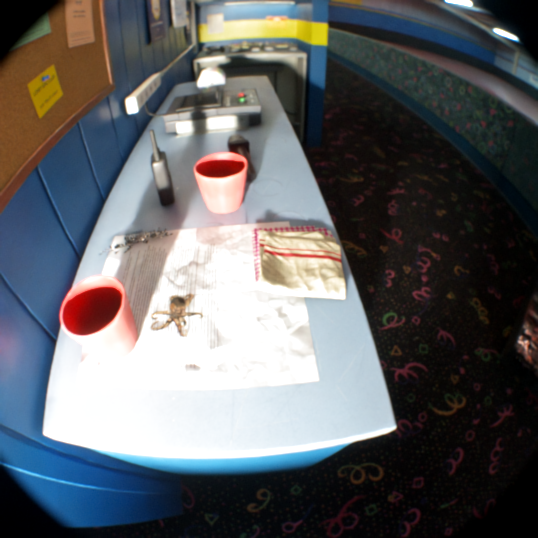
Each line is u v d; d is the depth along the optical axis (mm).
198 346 432
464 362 1275
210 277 520
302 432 346
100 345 353
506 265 1715
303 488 948
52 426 319
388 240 1877
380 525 787
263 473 969
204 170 622
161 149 863
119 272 528
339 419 355
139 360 412
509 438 930
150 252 562
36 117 343
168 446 327
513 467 807
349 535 774
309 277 497
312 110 2456
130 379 390
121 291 390
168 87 1383
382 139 2935
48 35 296
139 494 591
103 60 555
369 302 1561
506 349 1228
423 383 1230
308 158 2577
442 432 1047
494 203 2233
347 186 2282
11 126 280
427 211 2095
